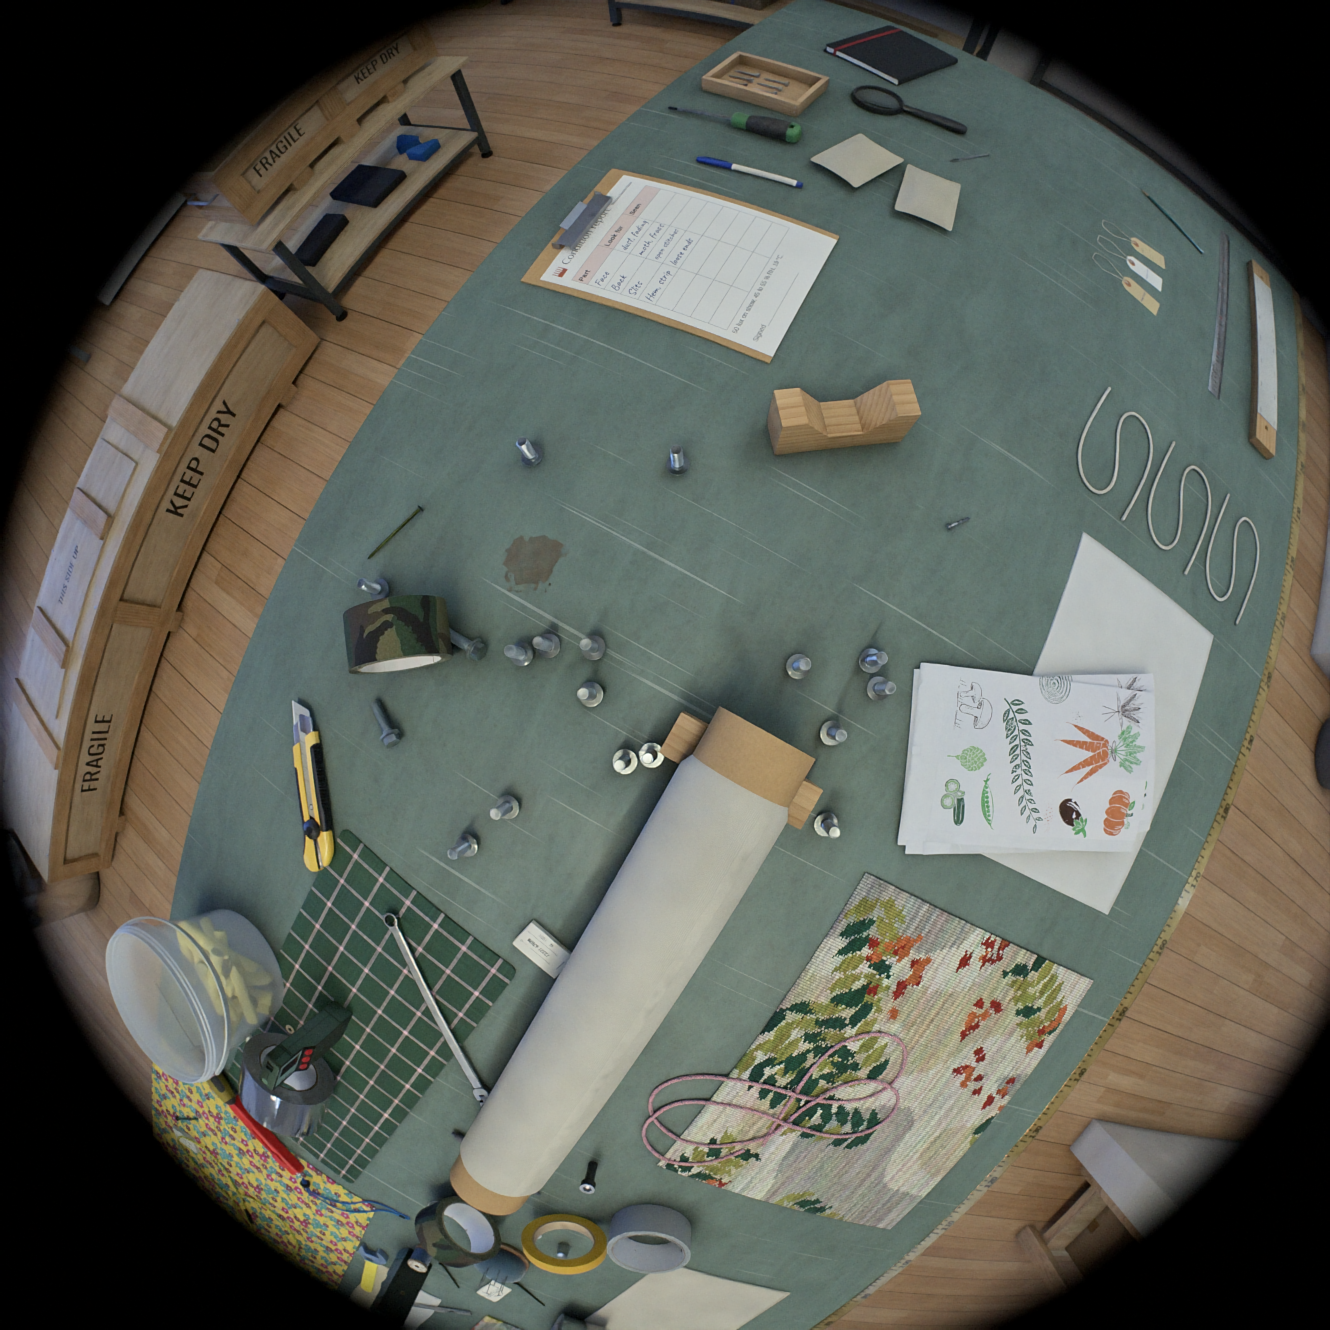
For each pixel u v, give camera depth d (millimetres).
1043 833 597
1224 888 1501
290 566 634
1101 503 635
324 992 614
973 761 609
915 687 625
